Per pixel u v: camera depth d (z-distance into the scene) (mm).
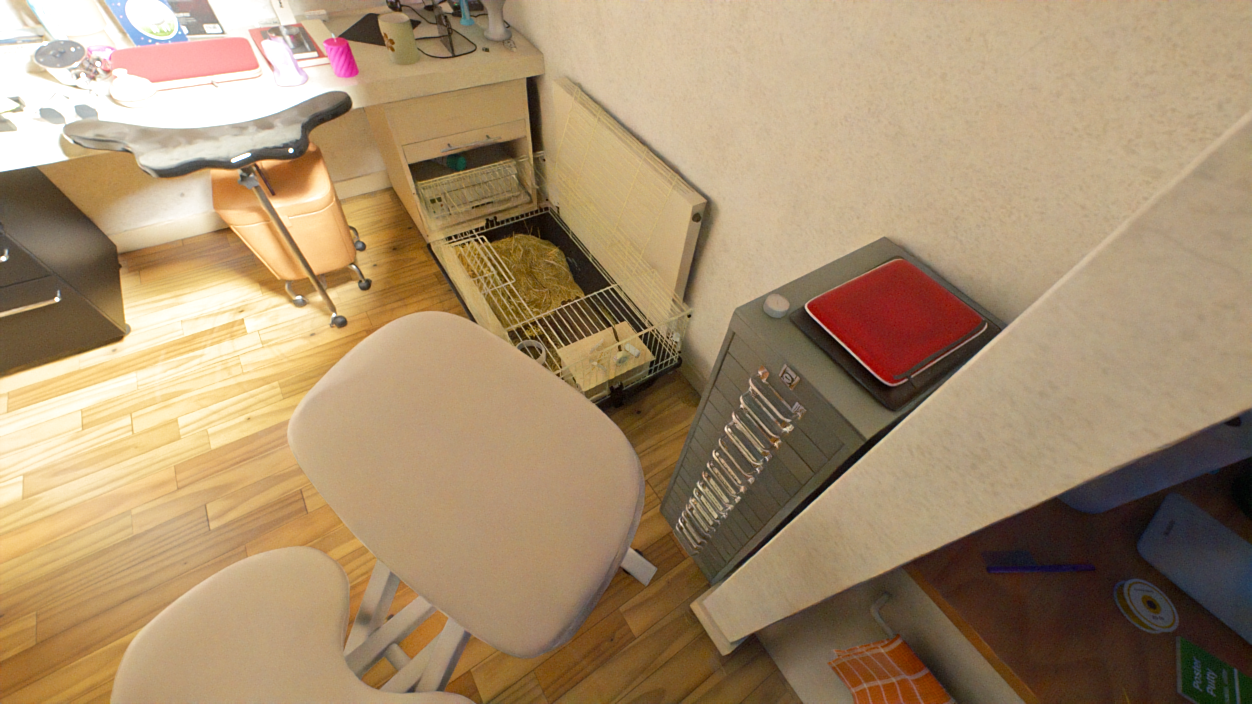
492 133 1934
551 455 698
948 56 735
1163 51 561
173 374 1675
